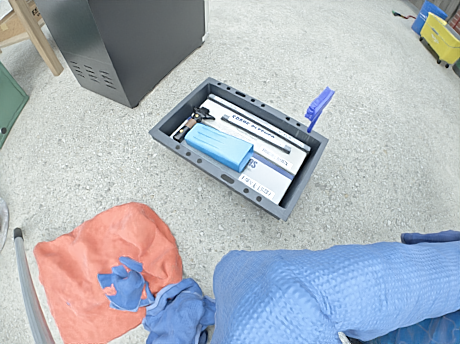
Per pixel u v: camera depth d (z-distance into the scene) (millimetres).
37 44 750
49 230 615
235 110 744
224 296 174
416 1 1932
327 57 1061
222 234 643
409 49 1282
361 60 1088
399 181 738
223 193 700
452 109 996
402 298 93
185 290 550
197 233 642
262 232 649
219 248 625
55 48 1110
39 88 928
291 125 675
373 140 819
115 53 594
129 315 521
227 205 683
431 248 120
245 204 686
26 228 609
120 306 478
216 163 659
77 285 506
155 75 840
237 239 638
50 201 661
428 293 94
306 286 102
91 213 652
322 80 963
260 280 120
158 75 858
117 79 675
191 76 934
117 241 582
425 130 876
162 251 580
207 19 939
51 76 969
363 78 1005
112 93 784
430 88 1061
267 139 692
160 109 844
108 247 564
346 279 98
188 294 522
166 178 716
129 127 804
